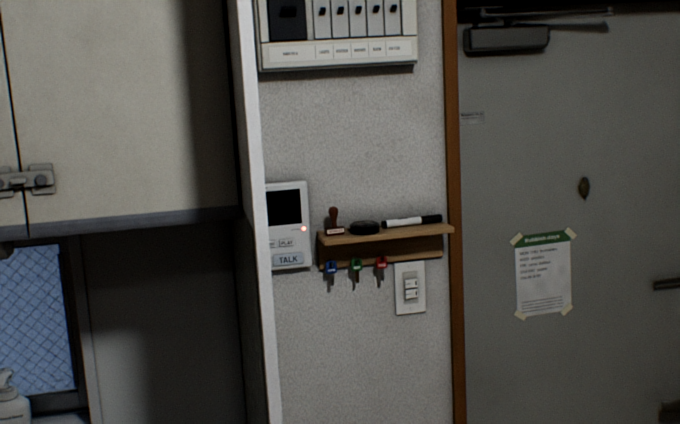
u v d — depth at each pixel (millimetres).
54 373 1645
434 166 1647
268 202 1556
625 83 1842
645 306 1964
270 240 1572
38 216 1154
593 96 1830
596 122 1844
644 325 1973
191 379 1610
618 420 2007
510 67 1772
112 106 1150
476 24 1737
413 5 1514
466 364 1882
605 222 1896
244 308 1379
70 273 1608
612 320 1950
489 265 1848
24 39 1108
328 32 1492
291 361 1654
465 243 1825
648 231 1927
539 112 1807
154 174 1180
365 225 1558
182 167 1188
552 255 1880
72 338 1621
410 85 1604
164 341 1583
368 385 1703
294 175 1584
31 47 1111
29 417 1577
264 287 1058
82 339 1541
